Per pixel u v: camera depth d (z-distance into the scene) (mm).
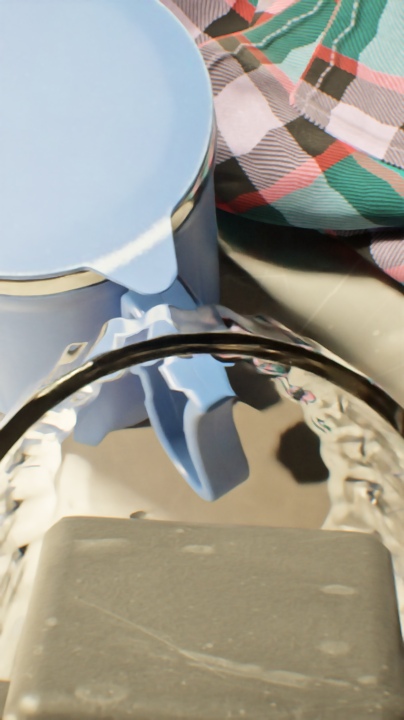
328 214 562
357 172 561
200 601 172
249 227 588
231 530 185
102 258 471
